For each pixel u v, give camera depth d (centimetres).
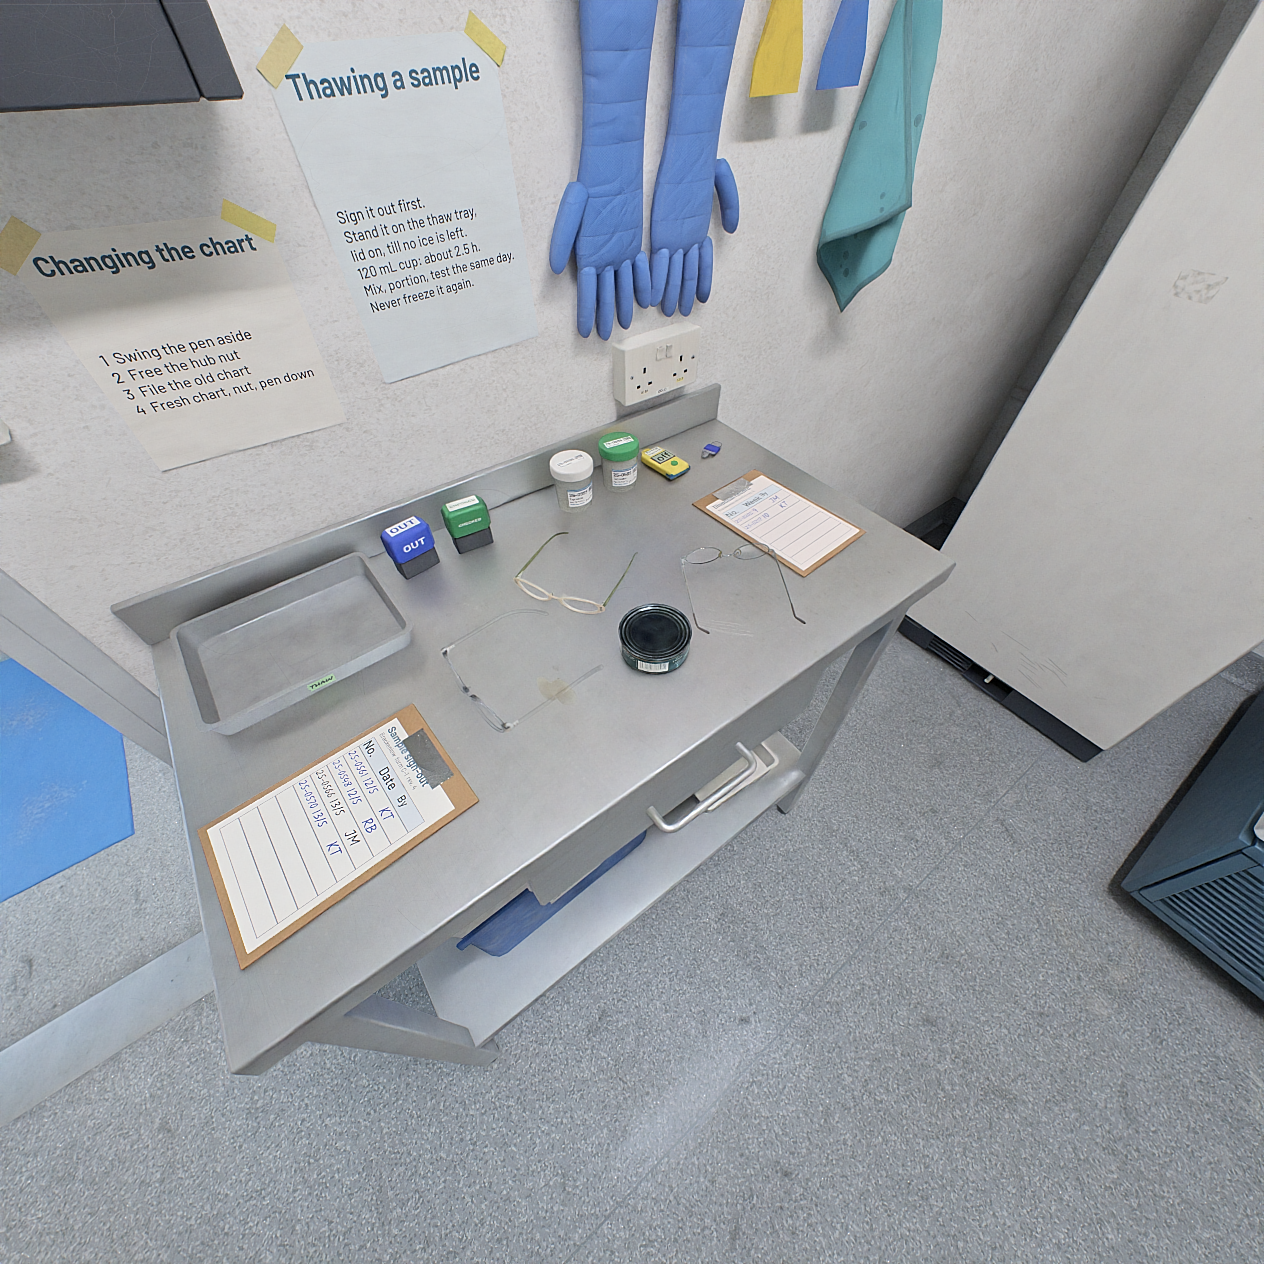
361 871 47.3
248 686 60.5
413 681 61.1
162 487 57.1
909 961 120.4
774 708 67.2
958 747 154.9
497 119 54.8
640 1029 112.5
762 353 99.0
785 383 108.3
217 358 53.2
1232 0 118.0
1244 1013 114.3
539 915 97.3
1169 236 92.9
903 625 179.8
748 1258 92.2
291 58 44.4
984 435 193.6
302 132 47.3
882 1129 102.6
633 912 104.4
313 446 63.3
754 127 71.6
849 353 114.9
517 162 58.2
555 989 117.2
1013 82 94.9
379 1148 101.2
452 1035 80.8
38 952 122.5
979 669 173.1
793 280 92.5
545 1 51.7
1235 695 166.3
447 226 57.8
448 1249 93.0
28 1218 95.9
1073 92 106.3
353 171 50.8
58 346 46.6
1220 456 99.9
